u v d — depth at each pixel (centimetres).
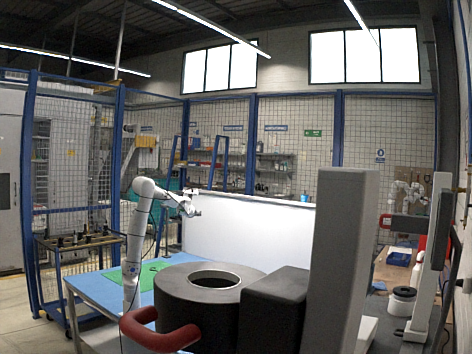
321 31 684.8
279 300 23.2
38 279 254.8
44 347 214.6
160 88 967.6
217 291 28.4
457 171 249.6
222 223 276.1
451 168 260.5
